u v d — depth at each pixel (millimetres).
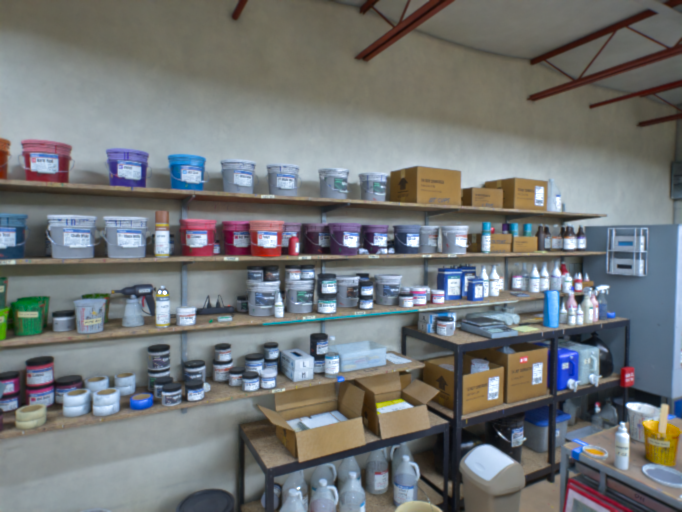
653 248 3558
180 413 2535
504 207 3412
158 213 2101
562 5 2847
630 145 4665
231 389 2380
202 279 2569
